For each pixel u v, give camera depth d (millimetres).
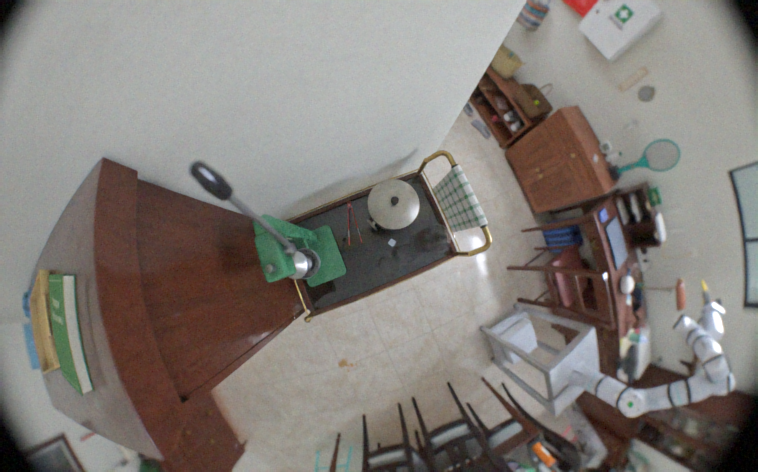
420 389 1268
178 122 193
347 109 357
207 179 170
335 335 1346
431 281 1433
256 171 417
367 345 1337
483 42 262
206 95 186
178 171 274
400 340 1348
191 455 545
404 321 1376
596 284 646
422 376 1291
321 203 841
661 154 454
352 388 1264
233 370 276
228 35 133
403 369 1303
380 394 1258
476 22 215
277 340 1320
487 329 1279
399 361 1316
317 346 1325
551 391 596
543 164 1210
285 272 347
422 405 1238
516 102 1256
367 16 180
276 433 1134
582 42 617
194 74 150
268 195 558
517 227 1523
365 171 702
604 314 599
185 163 269
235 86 201
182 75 140
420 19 200
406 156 710
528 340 1112
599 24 408
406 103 402
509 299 1409
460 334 1358
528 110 1172
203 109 202
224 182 193
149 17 62
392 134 520
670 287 456
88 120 83
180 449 512
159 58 104
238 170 379
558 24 682
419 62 289
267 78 216
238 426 1116
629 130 614
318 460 999
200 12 92
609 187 788
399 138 556
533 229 1354
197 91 173
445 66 314
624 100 565
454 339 1351
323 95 297
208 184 174
